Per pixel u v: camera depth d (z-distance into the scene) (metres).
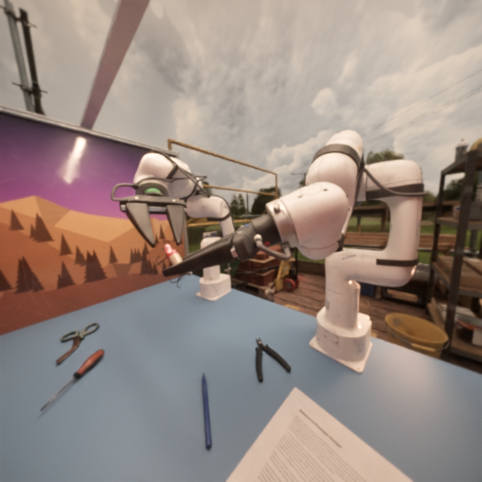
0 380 0.416
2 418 0.334
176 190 0.524
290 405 0.333
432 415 0.306
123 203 0.346
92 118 0.655
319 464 0.253
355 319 0.426
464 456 0.254
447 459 0.252
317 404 0.332
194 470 0.253
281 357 0.431
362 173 0.342
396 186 0.329
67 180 0.693
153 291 0.894
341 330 0.427
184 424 0.310
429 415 0.307
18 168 0.600
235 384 0.380
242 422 0.309
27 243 0.624
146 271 0.944
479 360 1.115
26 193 0.616
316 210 0.212
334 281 0.426
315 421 0.305
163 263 1.015
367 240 2.110
